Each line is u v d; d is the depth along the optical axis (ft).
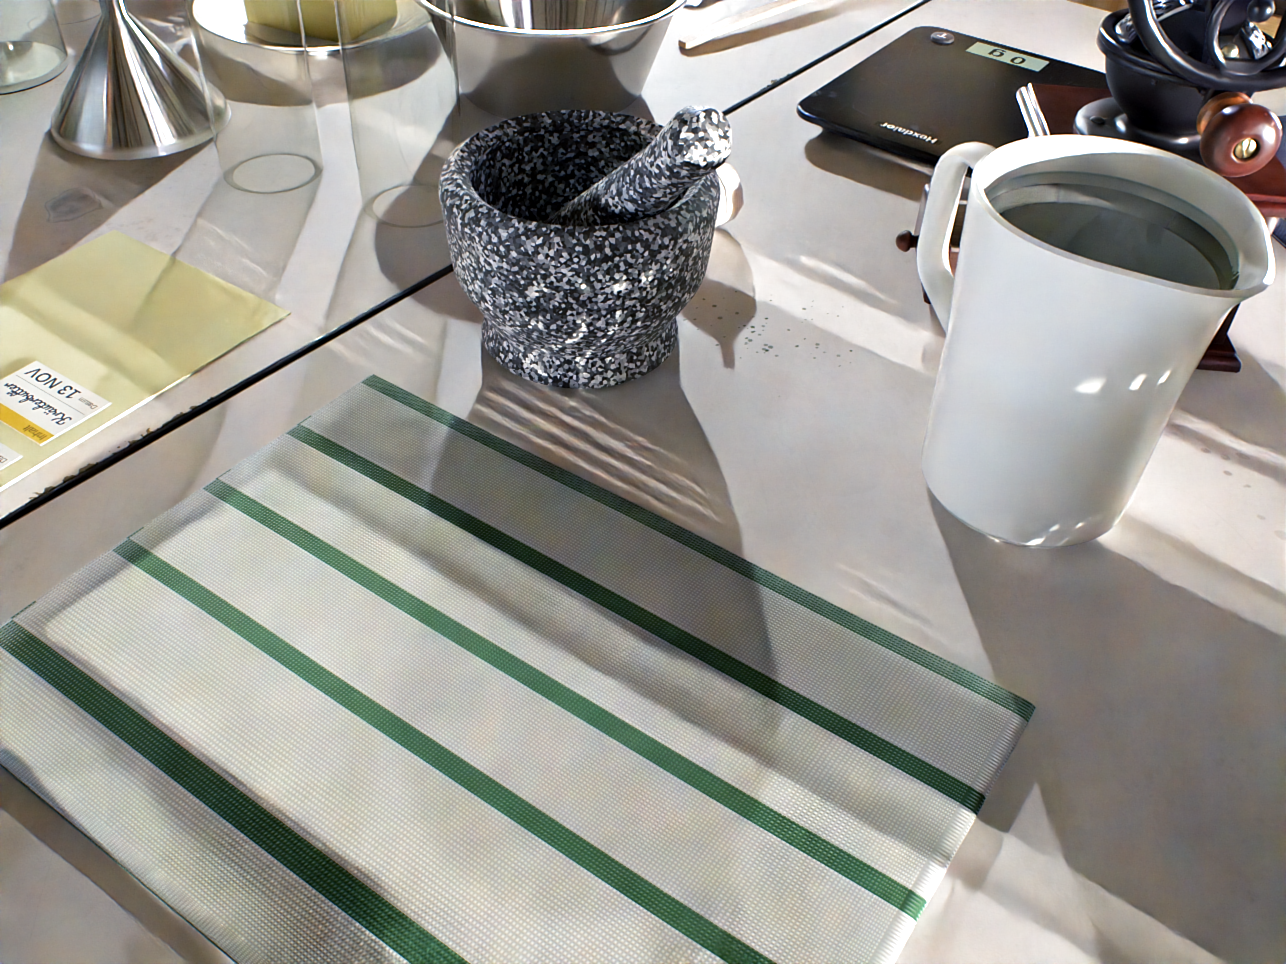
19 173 2.464
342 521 1.676
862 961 1.214
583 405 1.936
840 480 1.818
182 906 1.247
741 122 2.762
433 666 1.492
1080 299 1.406
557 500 1.725
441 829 1.319
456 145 2.624
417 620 1.547
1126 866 1.335
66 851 1.303
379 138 2.637
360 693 1.456
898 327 2.140
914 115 2.687
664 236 1.757
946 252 1.900
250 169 2.508
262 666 1.478
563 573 1.613
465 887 1.268
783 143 2.687
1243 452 1.904
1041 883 1.315
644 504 1.762
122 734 1.397
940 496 1.755
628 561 1.635
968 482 1.687
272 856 1.289
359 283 2.188
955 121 2.670
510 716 1.439
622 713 1.445
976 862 1.333
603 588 1.595
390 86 2.848
